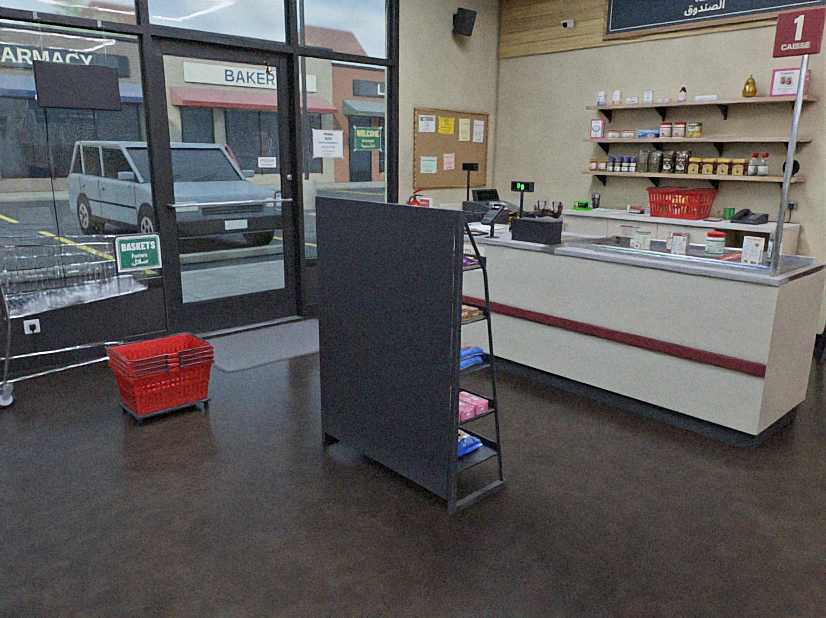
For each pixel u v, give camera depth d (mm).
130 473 2830
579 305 3655
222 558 2250
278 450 3060
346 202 2702
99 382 3920
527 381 4015
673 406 3329
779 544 2366
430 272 2390
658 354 3345
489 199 5527
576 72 5907
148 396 3301
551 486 2757
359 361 2816
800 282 3061
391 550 2305
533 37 6169
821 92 4522
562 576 2174
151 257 3485
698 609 2024
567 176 6153
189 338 3648
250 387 3864
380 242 2578
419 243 2409
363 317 2743
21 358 4081
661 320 3302
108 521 2465
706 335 3142
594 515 2541
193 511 2539
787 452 3097
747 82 4691
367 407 2827
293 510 2553
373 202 2571
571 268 3655
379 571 2189
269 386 3883
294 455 3012
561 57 5997
